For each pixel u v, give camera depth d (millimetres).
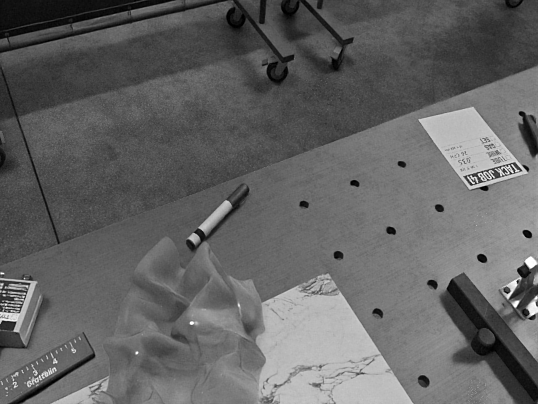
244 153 2190
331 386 701
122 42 2572
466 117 1054
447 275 824
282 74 2449
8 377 664
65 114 2242
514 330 776
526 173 971
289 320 754
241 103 2375
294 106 2392
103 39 2574
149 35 2623
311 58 2618
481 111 1071
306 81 2506
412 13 2941
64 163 2078
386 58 2668
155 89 2385
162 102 2336
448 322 775
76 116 2240
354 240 850
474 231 882
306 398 688
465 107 1075
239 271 798
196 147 2188
